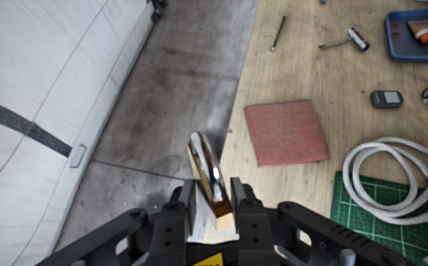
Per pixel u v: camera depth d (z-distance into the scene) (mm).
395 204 443
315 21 671
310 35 650
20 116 1013
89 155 1533
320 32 651
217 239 454
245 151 524
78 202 1440
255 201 119
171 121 1622
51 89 1155
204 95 1686
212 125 1577
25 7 979
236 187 143
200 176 161
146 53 1918
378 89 557
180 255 72
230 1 2091
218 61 1806
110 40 1538
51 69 1132
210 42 1898
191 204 133
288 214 108
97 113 1547
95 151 1581
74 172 1421
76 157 1420
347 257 77
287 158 503
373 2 686
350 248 80
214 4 2094
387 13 629
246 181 496
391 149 474
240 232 87
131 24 1730
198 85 1729
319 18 676
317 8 695
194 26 1996
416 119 515
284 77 598
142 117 1659
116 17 1546
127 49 1744
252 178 497
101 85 1537
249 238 83
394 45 608
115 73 1658
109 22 1489
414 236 418
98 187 1470
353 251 79
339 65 598
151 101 1710
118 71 1687
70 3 1163
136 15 1767
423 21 625
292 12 696
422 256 406
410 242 414
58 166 1285
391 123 517
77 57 1288
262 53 638
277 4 717
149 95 1734
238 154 523
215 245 90
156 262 68
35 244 1203
